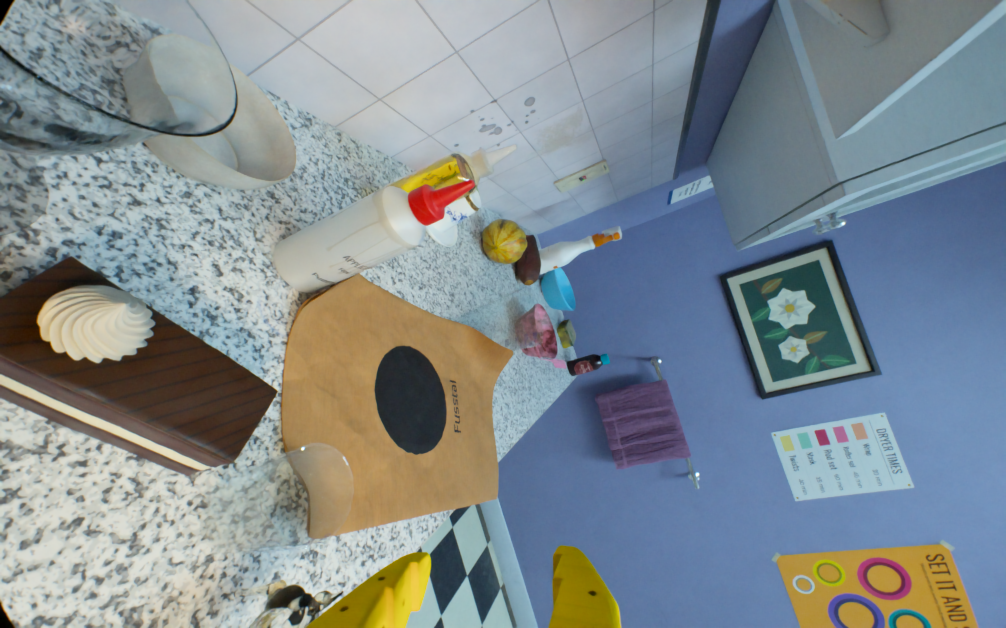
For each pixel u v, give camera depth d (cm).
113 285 20.1
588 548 192.9
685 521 177.9
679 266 172.5
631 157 89.1
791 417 162.5
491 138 61.6
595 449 188.9
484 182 77.0
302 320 33.7
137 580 20.7
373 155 53.5
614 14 44.1
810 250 155.4
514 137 63.5
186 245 27.7
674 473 178.2
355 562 32.1
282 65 37.1
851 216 152.5
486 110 53.9
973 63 46.7
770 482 166.3
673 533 179.9
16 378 17.4
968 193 142.2
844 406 156.7
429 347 51.5
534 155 72.3
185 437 20.8
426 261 58.0
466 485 49.5
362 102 44.9
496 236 76.4
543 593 201.8
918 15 30.5
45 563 18.2
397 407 42.3
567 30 44.1
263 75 37.6
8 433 18.4
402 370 45.0
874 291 151.6
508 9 38.9
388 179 55.2
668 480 179.2
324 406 33.8
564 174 86.3
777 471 165.3
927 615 153.0
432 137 56.1
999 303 141.4
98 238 23.5
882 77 35.7
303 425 31.3
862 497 156.8
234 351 28.4
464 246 72.7
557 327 118.6
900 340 150.1
